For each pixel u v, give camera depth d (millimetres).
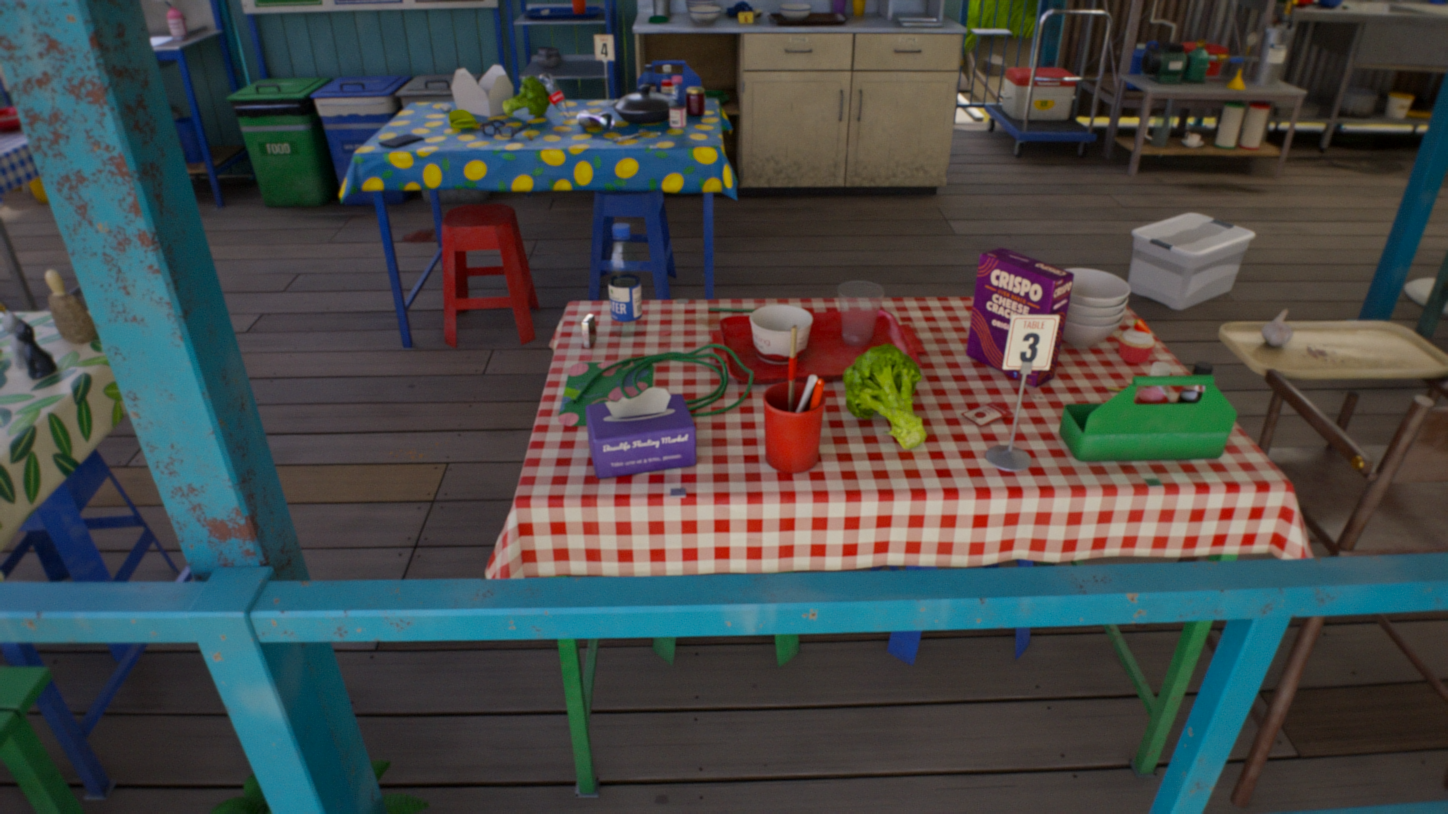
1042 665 2071
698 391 1657
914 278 3948
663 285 3674
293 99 4433
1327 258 4189
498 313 3644
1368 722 1914
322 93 4449
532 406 3035
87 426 1681
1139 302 3750
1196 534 1442
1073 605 873
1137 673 1850
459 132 3187
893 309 1952
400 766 1836
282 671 911
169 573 2322
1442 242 4399
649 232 3564
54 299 1781
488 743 1887
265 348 3390
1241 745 1872
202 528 873
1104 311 1730
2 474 1468
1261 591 876
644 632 872
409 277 3955
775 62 4458
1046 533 1433
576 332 1857
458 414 2991
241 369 861
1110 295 1807
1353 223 4605
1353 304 3754
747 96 4539
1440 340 3474
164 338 767
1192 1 5816
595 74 4589
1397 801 1748
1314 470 1734
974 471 1444
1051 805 1760
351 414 2991
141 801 1748
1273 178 5242
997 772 1837
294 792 977
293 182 4675
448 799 1772
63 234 715
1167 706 1707
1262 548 1463
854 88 4535
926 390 1661
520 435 2886
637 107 3217
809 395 1434
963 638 2144
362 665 2065
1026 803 1764
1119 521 1430
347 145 4580
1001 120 5678
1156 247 3660
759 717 1948
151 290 743
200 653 2089
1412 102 6032
